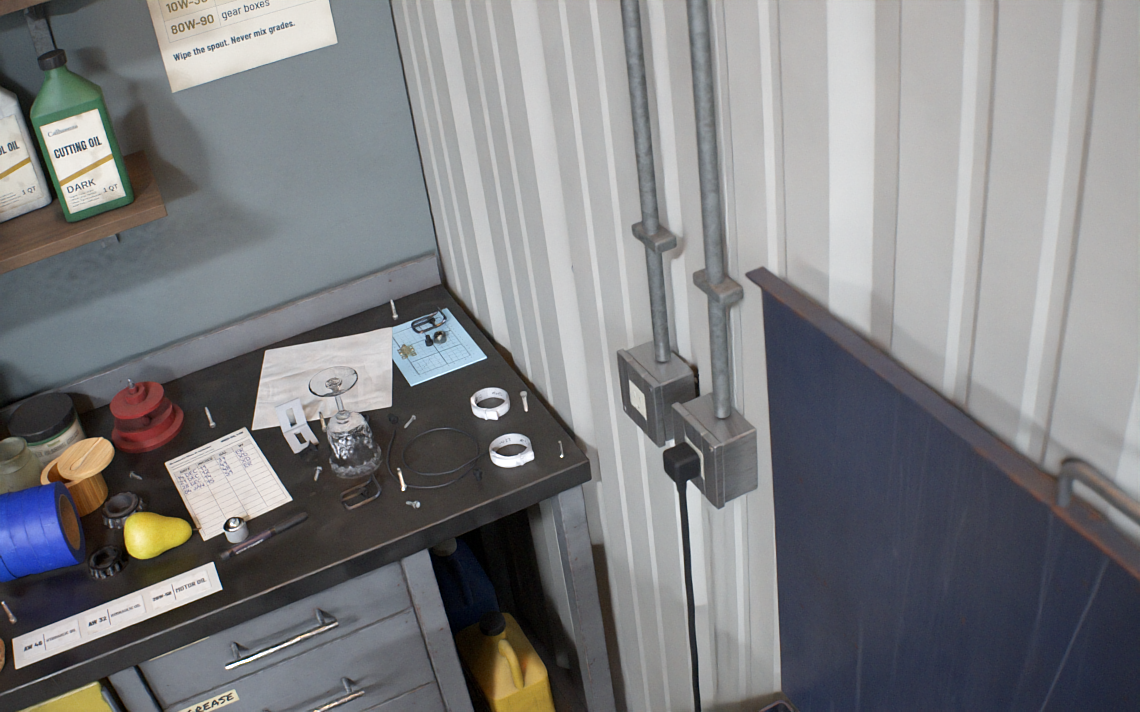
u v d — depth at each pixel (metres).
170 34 1.660
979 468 0.720
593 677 1.874
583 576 1.743
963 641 0.815
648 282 1.177
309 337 1.944
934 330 0.796
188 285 1.870
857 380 0.825
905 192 0.772
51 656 1.367
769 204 0.951
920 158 0.744
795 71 0.843
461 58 1.564
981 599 0.772
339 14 1.775
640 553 1.598
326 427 1.711
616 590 1.855
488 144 1.586
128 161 1.676
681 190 1.140
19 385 1.803
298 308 1.931
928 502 0.794
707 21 0.911
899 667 0.928
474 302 1.967
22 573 1.463
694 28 0.911
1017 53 0.625
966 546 0.767
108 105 1.667
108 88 1.655
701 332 1.161
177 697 1.512
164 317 1.876
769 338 0.931
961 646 0.820
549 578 2.229
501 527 2.411
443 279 2.101
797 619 1.096
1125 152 0.576
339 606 1.570
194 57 1.694
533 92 1.380
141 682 1.450
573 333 1.576
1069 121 0.612
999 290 0.715
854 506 0.901
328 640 1.591
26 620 1.426
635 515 1.559
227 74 1.732
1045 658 0.721
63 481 1.638
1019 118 0.643
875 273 0.879
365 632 1.616
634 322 1.330
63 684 1.356
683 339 1.251
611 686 1.909
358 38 1.809
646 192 1.114
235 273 1.902
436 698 1.751
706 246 1.029
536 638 2.466
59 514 1.458
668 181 1.144
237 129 1.786
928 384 0.825
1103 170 0.596
